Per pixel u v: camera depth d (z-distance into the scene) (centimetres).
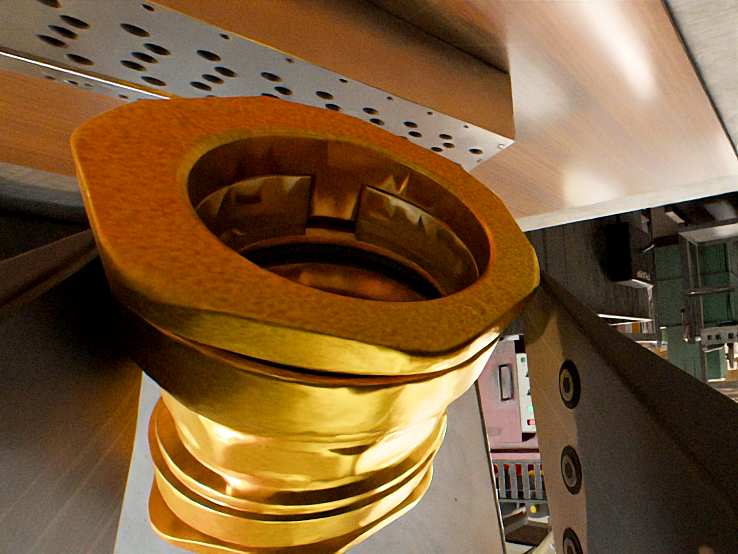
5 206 21.9
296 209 6.7
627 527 5.8
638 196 28.0
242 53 9.8
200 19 8.8
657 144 20.6
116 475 5.0
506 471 297.9
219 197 5.6
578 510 7.0
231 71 10.5
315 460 6.7
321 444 6.5
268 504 7.1
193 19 8.8
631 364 6.1
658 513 5.2
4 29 8.6
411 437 8.0
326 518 7.8
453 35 12.8
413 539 54.5
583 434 6.7
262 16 9.6
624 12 12.4
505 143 14.8
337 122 6.5
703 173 24.5
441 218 7.5
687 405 5.6
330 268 8.0
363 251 8.0
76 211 23.2
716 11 13.0
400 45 11.9
